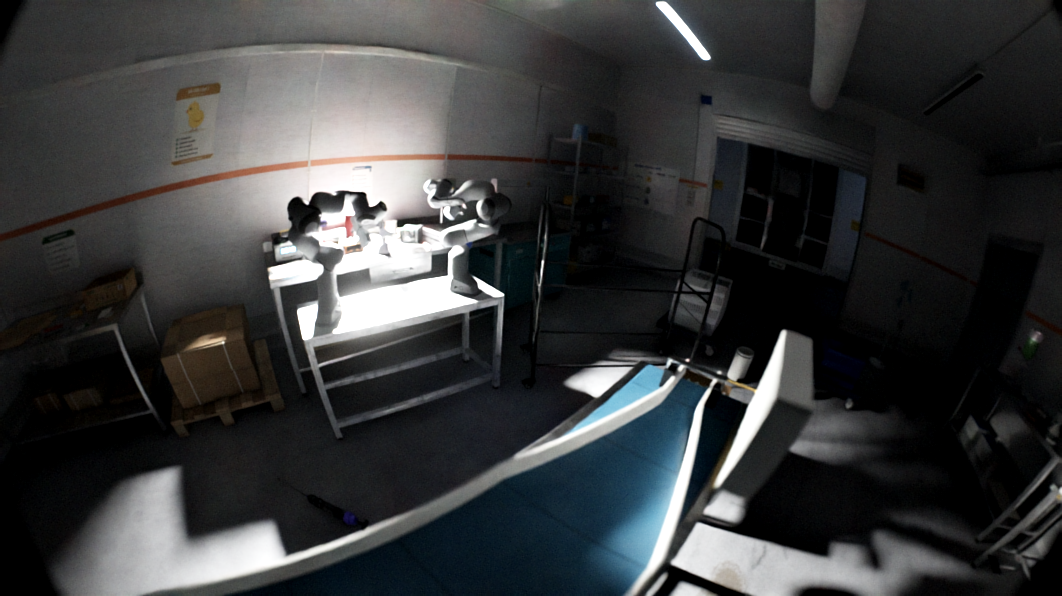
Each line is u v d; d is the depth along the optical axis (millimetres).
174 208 1230
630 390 1059
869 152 2343
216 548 455
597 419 917
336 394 1907
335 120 2159
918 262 2092
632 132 4912
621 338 3149
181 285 1387
